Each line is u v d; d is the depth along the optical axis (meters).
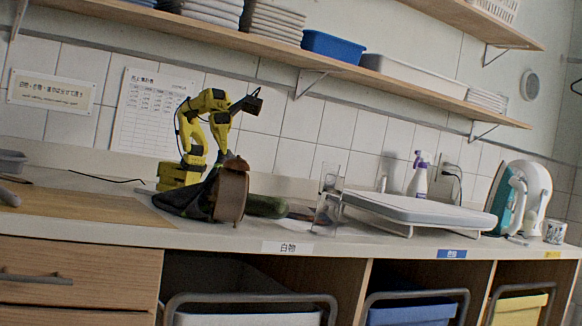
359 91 2.012
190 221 1.161
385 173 2.154
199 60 1.639
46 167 1.406
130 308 1.036
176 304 1.119
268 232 1.225
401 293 1.510
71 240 0.919
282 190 1.872
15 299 0.874
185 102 1.409
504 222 1.975
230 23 1.408
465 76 2.334
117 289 0.992
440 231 1.807
